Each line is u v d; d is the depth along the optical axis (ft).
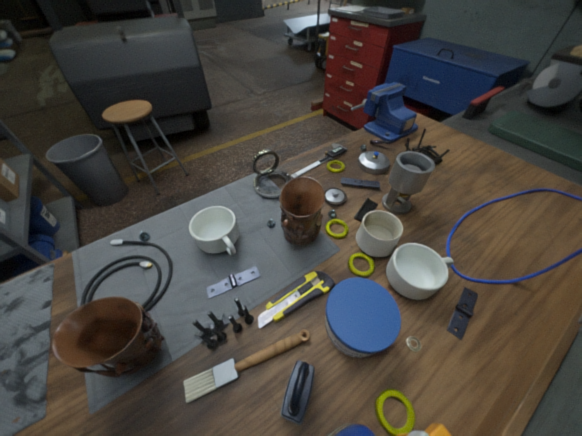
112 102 6.322
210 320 1.374
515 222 1.866
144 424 1.082
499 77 4.411
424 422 1.079
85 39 5.535
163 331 1.346
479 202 2.016
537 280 1.537
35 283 1.542
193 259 1.664
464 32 5.661
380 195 2.081
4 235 3.036
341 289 1.288
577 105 3.648
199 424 1.082
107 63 5.820
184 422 1.087
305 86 11.318
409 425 1.051
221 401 1.139
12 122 9.311
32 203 4.594
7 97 11.020
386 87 2.647
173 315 1.408
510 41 5.083
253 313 1.418
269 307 1.389
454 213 1.934
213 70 12.974
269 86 11.356
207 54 15.023
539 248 1.701
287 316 1.405
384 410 1.111
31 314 1.403
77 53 5.549
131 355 1.062
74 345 1.007
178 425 1.080
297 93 10.775
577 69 2.944
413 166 1.759
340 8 6.742
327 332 1.325
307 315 1.408
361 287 1.294
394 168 1.723
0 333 1.332
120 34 5.569
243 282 1.536
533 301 1.445
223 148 7.851
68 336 1.006
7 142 8.302
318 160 2.429
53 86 11.820
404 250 1.527
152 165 7.274
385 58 6.285
